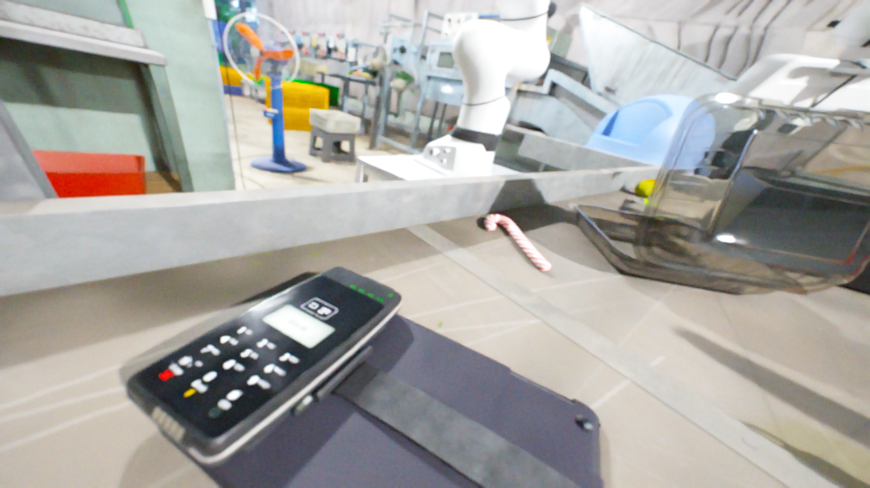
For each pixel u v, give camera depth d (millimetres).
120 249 235
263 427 145
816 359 306
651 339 287
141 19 1170
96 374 177
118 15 1138
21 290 218
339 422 163
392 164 805
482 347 242
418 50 2813
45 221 204
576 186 678
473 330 257
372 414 170
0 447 145
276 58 1989
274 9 8399
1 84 1087
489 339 251
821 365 299
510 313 286
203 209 252
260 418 140
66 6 1073
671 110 1255
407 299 280
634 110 1401
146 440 153
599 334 279
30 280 217
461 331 254
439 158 827
